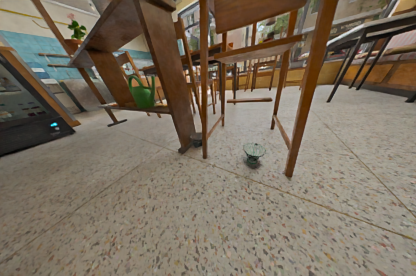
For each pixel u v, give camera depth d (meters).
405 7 1.615
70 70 3.008
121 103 0.965
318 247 0.279
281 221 0.335
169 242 0.323
